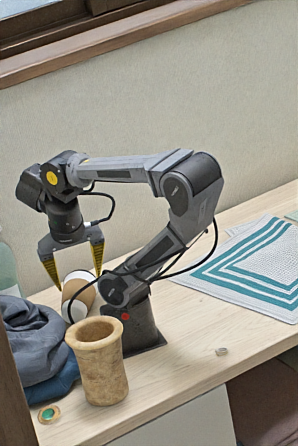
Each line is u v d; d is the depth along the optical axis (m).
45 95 2.148
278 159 2.507
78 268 2.319
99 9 2.230
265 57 2.395
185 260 2.297
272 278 2.168
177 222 1.803
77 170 1.901
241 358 1.971
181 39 2.269
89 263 2.329
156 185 1.783
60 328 1.980
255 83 2.404
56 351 1.956
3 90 2.098
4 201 2.176
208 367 1.962
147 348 2.032
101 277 1.972
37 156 2.182
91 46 2.153
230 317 2.089
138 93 2.257
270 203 2.458
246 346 2.000
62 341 1.982
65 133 2.198
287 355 2.629
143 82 2.255
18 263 2.239
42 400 1.928
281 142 2.496
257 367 2.386
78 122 2.206
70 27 2.208
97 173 1.877
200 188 1.766
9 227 2.201
